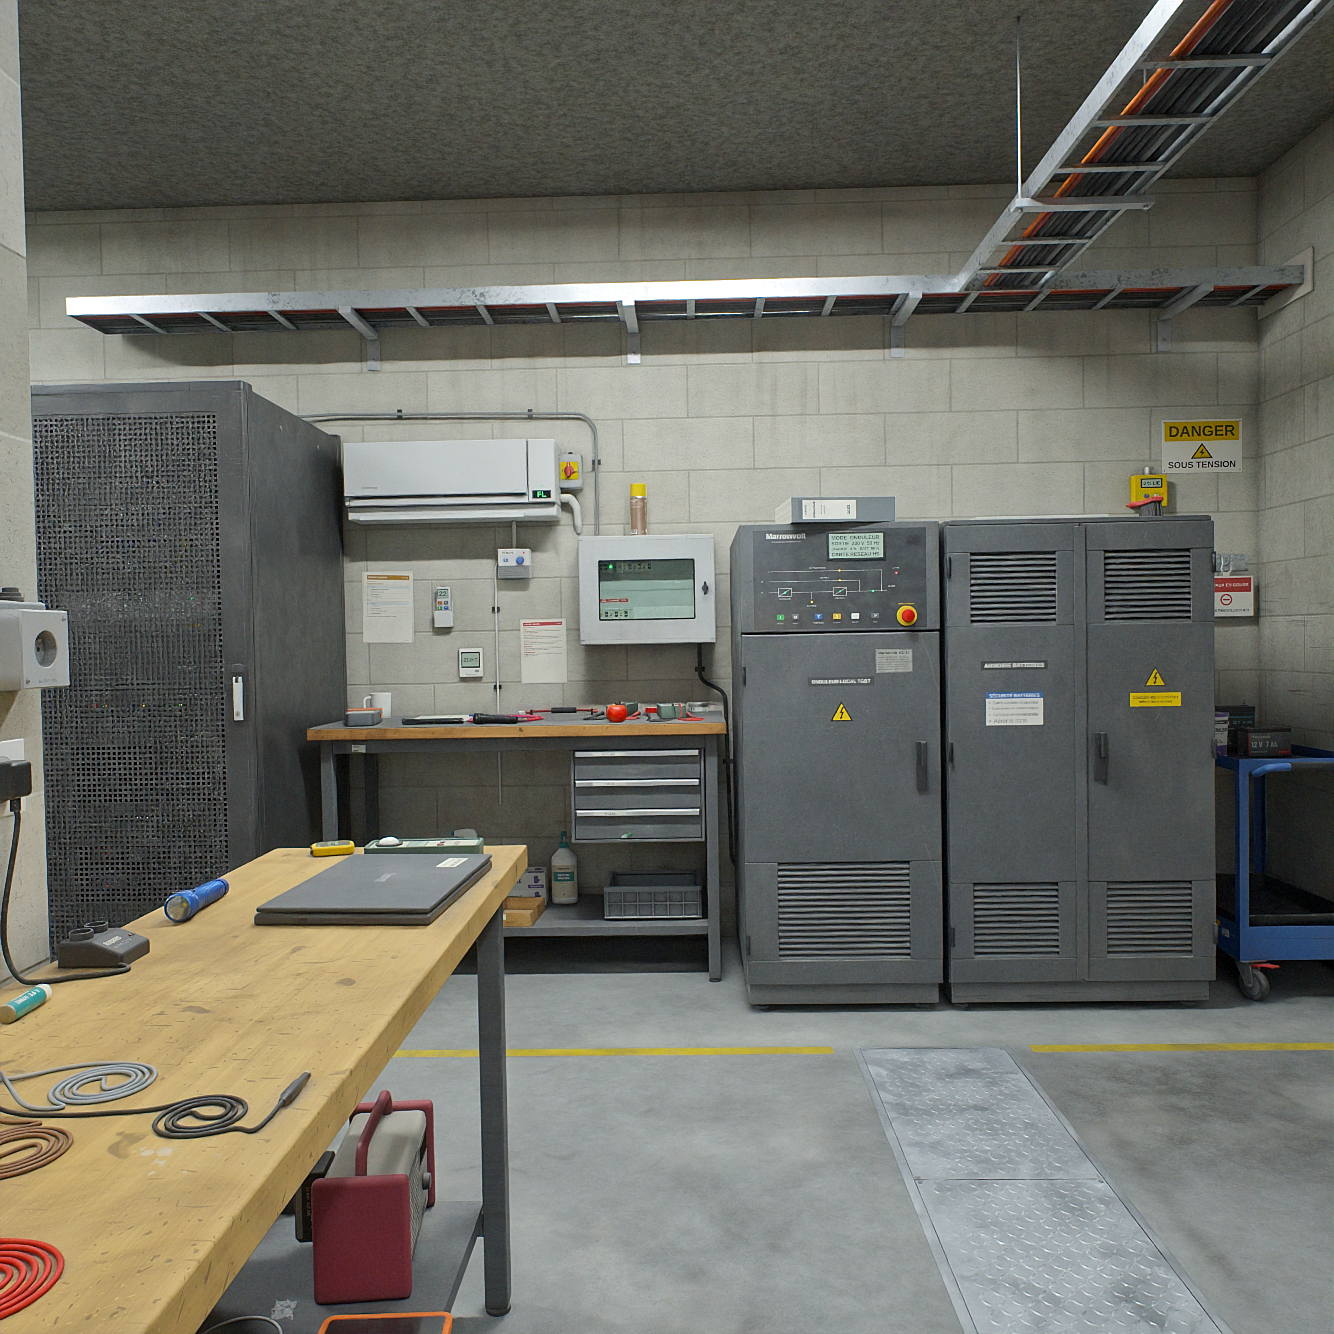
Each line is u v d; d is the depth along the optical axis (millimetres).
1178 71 2277
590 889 4069
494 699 4058
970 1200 2140
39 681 1115
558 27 2896
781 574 3172
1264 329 3902
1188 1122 2468
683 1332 1754
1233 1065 2785
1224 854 4006
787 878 3201
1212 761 3155
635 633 3843
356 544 4055
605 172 3800
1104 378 3968
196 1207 674
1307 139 3614
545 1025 3164
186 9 2784
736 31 2930
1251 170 3880
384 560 4054
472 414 4001
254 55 3006
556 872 3900
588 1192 2203
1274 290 3760
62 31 2873
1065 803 3169
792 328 3992
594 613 3845
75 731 3184
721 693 4000
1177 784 3160
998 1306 1802
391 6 2787
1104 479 3979
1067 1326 1747
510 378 4023
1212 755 3155
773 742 3186
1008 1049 2909
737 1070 2810
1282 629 3818
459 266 4017
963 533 3155
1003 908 3195
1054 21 2910
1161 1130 2431
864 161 3749
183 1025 998
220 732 3173
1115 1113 2520
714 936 3529
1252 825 4000
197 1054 926
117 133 3447
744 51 3031
